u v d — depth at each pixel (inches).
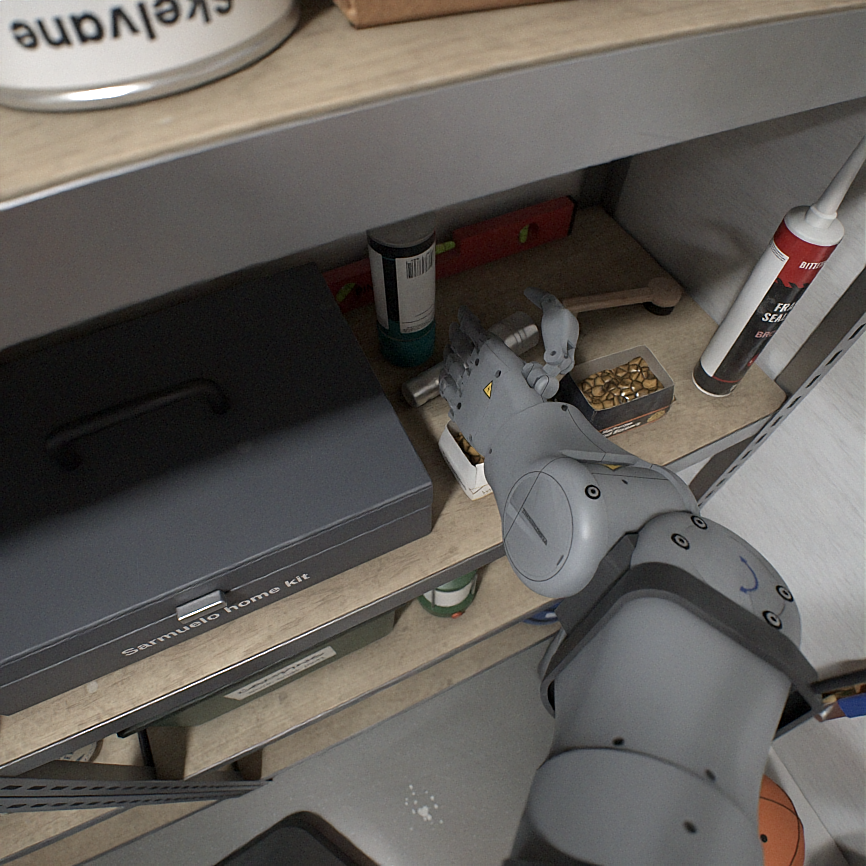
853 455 22.95
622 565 10.40
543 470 11.87
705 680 7.83
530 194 29.79
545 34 6.59
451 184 7.09
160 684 18.06
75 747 18.08
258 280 22.23
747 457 27.99
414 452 18.02
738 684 7.94
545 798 6.98
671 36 6.80
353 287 27.06
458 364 19.18
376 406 18.97
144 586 15.65
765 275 19.16
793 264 18.14
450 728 50.55
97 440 18.24
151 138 5.36
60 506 16.96
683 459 22.88
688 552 9.76
